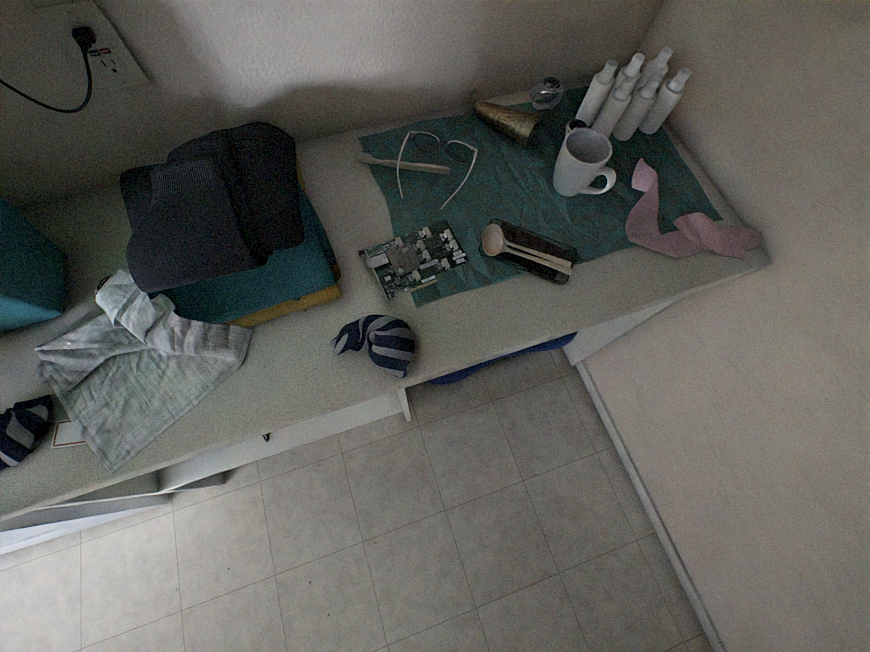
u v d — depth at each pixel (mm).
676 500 1192
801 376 716
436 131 793
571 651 1209
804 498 782
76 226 693
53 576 1253
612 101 708
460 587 1266
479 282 666
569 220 719
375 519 1333
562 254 676
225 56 596
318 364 609
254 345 618
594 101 749
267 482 1369
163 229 531
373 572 1276
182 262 531
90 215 702
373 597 1250
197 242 529
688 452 1075
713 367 906
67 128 616
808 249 644
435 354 619
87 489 546
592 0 709
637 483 1361
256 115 700
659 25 784
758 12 614
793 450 774
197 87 624
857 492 682
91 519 1076
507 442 1437
